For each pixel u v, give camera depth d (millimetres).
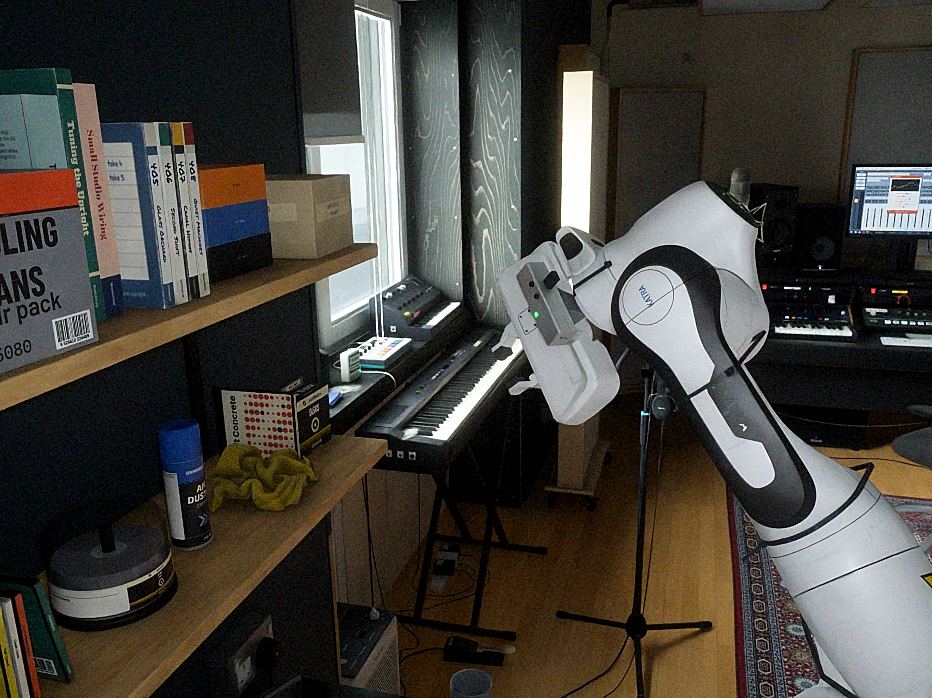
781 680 2677
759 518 646
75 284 683
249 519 1107
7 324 621
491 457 3883
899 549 627
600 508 3910
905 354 3703
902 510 3555
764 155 5161
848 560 626
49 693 770
